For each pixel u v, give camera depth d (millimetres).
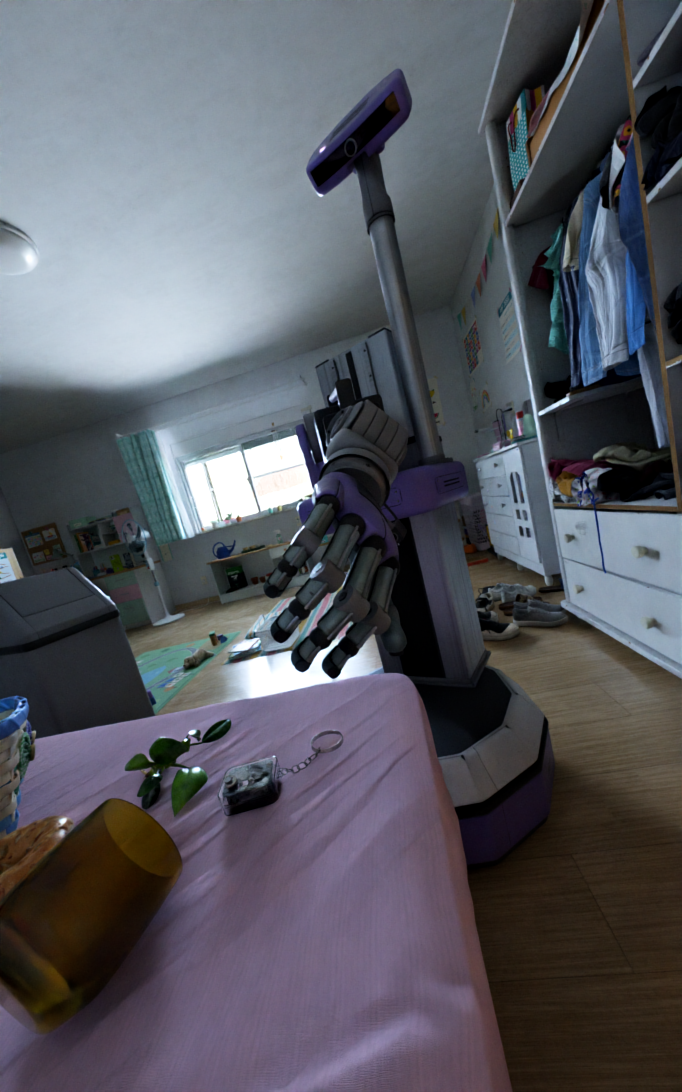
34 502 5141
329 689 512
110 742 528
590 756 975
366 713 430
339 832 281
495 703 887
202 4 1347
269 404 4562
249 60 1542
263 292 3081
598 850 747
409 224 2739
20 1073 190
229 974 207
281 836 286
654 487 1170
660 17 807
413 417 820
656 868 691
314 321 3757
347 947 206
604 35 907
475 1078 155
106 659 1474
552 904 677
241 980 203
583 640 1560
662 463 1287
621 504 1230
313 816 300
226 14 1389
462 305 3775
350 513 242
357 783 325
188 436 4742
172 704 2015
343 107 1818
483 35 1672
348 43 1572
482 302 3247
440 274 3507
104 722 1427
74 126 1610
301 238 2597
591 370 1246
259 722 472
